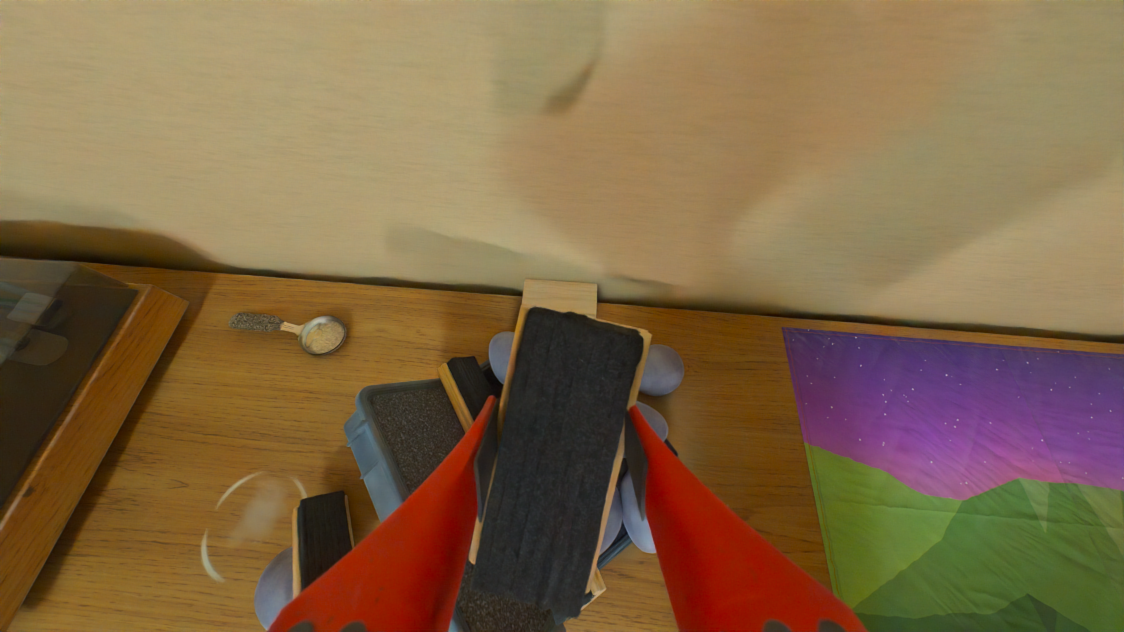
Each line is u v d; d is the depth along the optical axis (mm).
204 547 378
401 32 220
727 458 418
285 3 211
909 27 196
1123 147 248
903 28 196
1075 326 489
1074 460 419
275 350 472
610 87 240
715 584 63
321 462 414
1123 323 470
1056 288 410
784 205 327
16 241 527
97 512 392
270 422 433
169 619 353
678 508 80
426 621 63
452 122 276
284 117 285
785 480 409
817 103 238
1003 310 466
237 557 375
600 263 445
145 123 303
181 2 215
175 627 350
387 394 328
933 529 388
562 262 451
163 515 391
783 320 494
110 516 390
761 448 423
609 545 332
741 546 69
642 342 114
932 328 532
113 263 569
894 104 235
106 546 378
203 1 214
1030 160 264
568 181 323
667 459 96
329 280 559
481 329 486
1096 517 394
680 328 488
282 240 460
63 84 275
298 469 411
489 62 232
